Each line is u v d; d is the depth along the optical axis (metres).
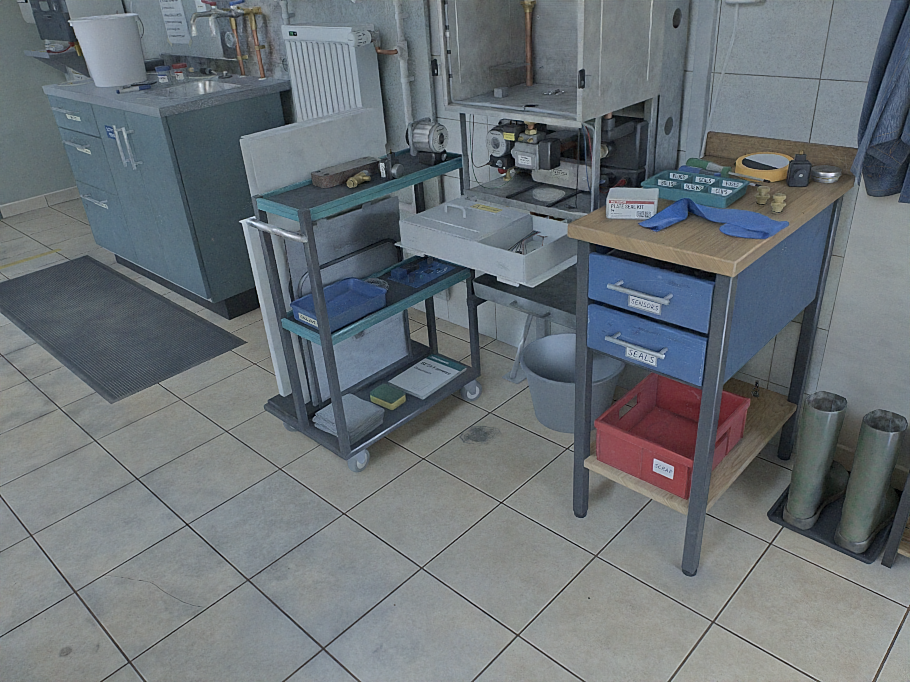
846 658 1.462
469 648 1.541
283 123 2.926
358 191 1.780
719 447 1.688
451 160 1.937
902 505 1.572
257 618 1.649
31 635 1.649
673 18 1.781
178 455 2.214
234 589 1.731
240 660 1.553
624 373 2.347
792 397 1.912
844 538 1.691
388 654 1.542
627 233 1.414
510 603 1.638
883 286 1.696
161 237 2.988
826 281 1.777
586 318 1.576
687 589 1.640
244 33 3.003
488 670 1.492
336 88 2.537
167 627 1.643
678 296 1.388
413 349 2.423
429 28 2.340
